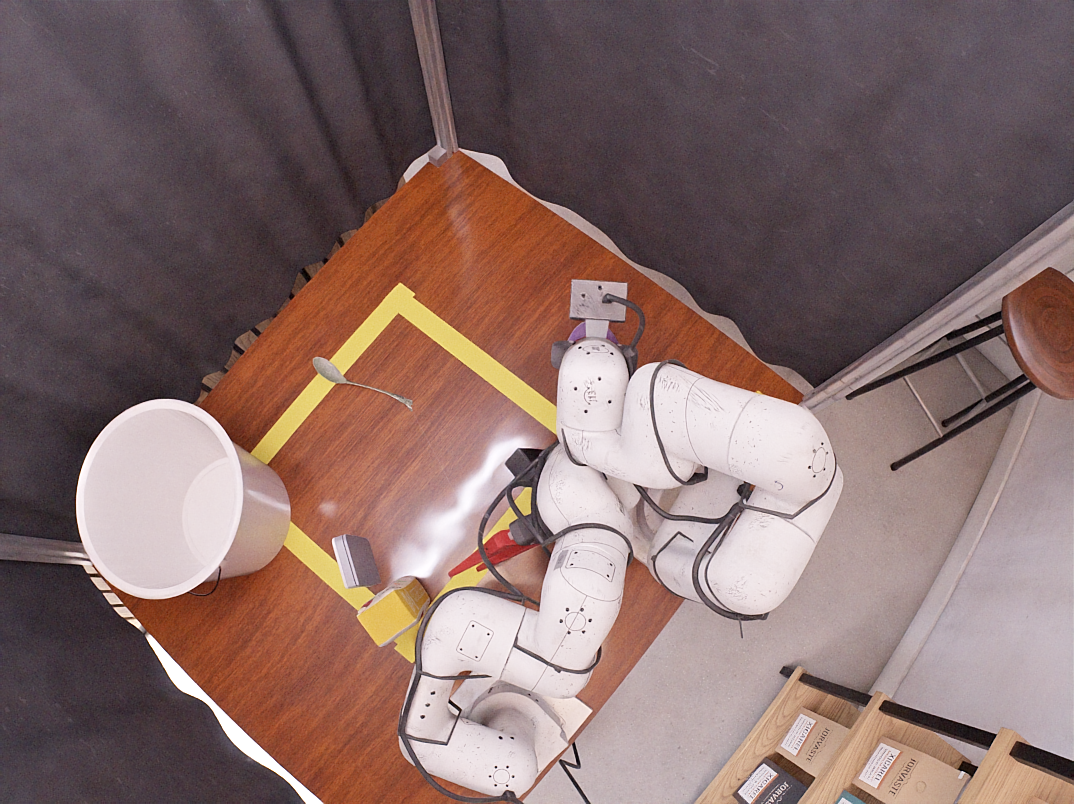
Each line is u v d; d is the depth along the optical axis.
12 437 0.731
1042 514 1.367
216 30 0.614
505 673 0.589
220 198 0.821
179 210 0.752
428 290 1.124
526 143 1.035
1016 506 1.513
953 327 0.641
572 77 0.826
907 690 1.451
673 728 1.583
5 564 0.784
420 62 0.953
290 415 1.065
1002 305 1.119
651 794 1.536
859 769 1.045
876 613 1.656
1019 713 1.015
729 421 0.518
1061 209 0.444
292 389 1.076
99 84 0.531
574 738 0.936
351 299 1.119
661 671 1.624
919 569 1.686
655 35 0.663
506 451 1.052
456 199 1.172
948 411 1.811
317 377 1.082
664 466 0.585
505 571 1.003
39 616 0.763
